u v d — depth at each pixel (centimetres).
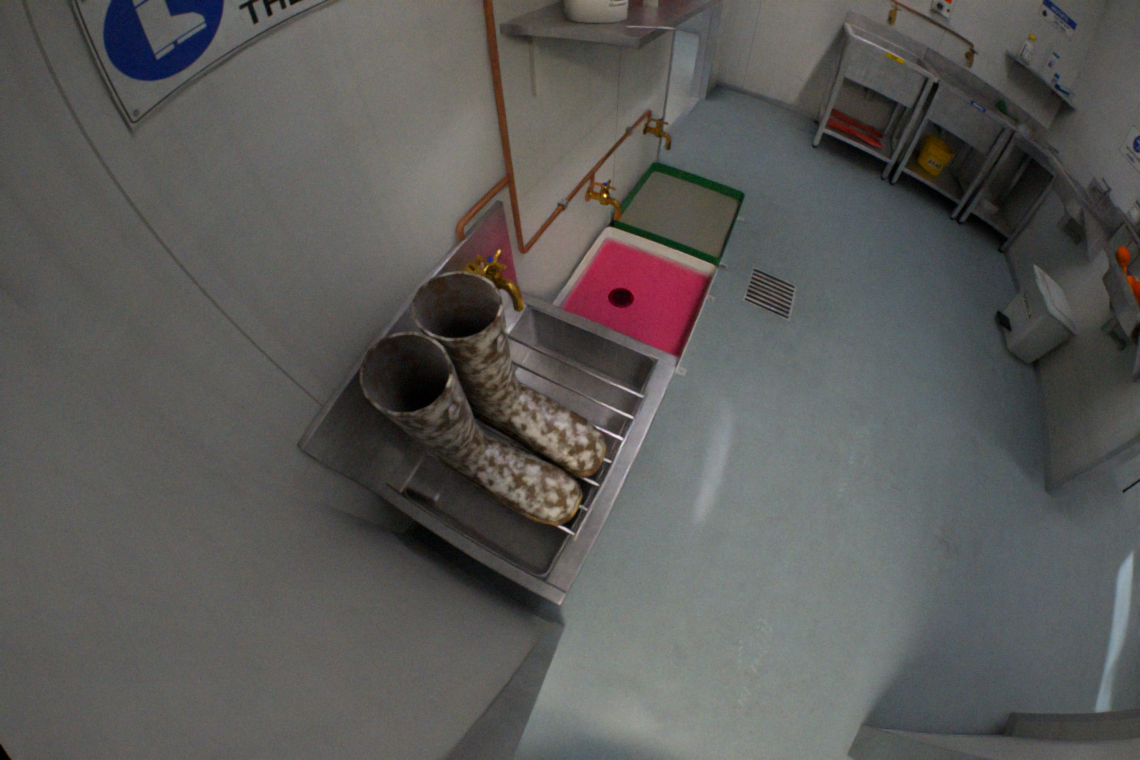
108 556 9.3
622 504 112.1
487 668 34.6
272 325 45.1
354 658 20.7
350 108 41.3
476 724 20.3
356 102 41.6
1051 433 106.6
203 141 26.0
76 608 5.2
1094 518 85.6
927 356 135.2
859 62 154.4
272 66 28.6
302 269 46.5
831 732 73.0
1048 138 118.5
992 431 116.6
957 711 65.2
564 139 97.5
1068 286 108.8
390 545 72.8
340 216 48.8
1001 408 121.5
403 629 32.5
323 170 42.6
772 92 234.1
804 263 158.4
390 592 42.0
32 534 5.0
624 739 78.7
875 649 84.4
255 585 20.2
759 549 104.0
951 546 96.8
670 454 119.2
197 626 11.5
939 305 149.3
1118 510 82.1
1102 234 77.2
